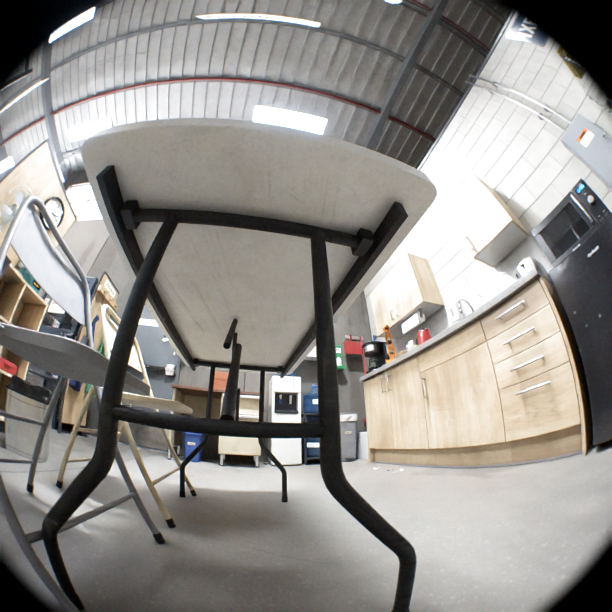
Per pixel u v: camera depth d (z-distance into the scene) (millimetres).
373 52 2195
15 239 208
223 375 2234
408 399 1634
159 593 149
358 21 1513
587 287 423
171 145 234
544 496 281
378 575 265
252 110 3587
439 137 1859
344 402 2843
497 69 642
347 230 403
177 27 1262
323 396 256
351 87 3048
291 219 381
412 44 1636
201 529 492
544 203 881
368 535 480
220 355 1031
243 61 2458
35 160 563
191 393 2242
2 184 357
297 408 2363
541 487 343
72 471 578
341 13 1368
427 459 1352
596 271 367
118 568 168
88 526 261
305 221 386
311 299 618
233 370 335
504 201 1255
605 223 267
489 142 1224
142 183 280
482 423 949
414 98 3042
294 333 814
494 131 1116
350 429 2362
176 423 202
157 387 2399
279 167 290
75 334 1787
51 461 546
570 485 226
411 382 1635
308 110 3646
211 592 200
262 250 450
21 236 232
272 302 629
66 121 2144
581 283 454
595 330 384
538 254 1016
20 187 540
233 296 598
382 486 1038
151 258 276
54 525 83
